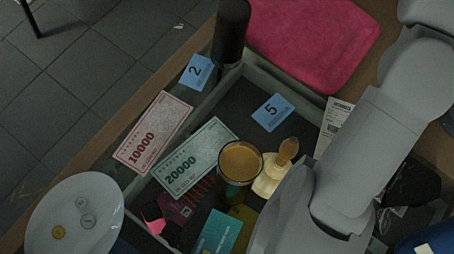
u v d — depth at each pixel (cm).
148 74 182.5
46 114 170.0
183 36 192.6
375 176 35.6
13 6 192.4
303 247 35.0
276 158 64.4
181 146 71.7
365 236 36.9
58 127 168.1
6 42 183.3
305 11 84.2
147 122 73.0
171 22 195.4
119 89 178.1
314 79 77.4
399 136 34.9
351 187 35.8
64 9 193.8
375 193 36.6
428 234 55.5
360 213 36.4
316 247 35.3
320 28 82.6
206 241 65.3
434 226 55.1
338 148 37.0
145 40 189.9
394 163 35.8
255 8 83.8
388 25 87.7
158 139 71.9
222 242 65.4
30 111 169.8
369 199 36.3
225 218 67.1
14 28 187.0
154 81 76.6
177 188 68.6
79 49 184.9
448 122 77.6
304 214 35.7
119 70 182.0
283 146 58.0
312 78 77.5
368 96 36.7
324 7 85.2
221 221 66.9
